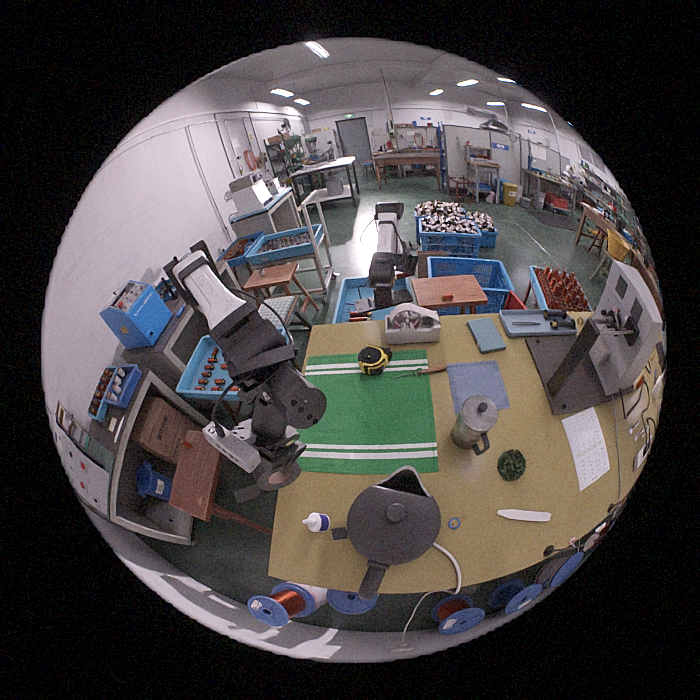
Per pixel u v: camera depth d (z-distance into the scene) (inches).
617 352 14.91
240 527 41.18
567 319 25.33
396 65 95.15
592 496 11.35
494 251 92.13
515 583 21.90
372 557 8.77
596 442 14.76
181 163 70.33
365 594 7.78
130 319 35.89
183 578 26.19
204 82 39.72
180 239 83.38
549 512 12.85
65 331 30.01
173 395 43.94
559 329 24.68
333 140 260.94
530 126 149.88
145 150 42.95
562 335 24.13
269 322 12.34
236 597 28.10
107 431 28.89
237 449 10.59
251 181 72.49
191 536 38.04
